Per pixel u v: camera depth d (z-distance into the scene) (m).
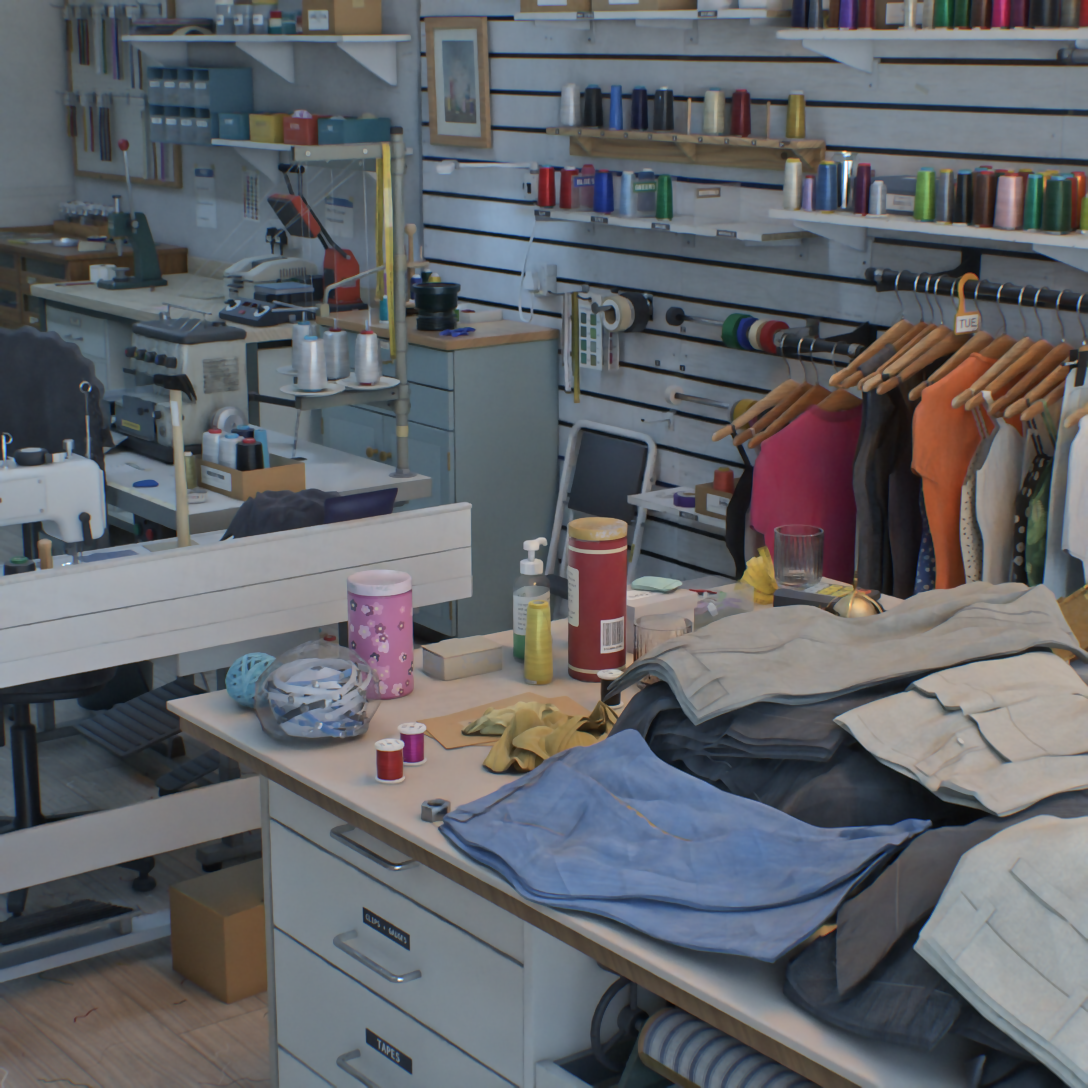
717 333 5.264
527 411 5.776
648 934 2.035
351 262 6.341
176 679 5.116
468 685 2.852
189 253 7.517
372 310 6.170
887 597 3.293
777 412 4.595
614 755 2.259
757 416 4.987
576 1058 2.441
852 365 4.299
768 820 2.113
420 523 3.622
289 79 6.748
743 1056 2.229
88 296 6.837
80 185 8.164
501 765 2.512
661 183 5.092
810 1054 1.834
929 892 1.818
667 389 5.280
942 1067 1.798
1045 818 1.848
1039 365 4.011
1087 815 1.968
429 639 5.982
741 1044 2.258
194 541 3.952
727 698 2.207
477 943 2.479
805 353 5.020
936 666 2.274
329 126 6.278
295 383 4.741
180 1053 3.574
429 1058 2.608
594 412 5.717
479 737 2.632
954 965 1.733
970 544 4.113
